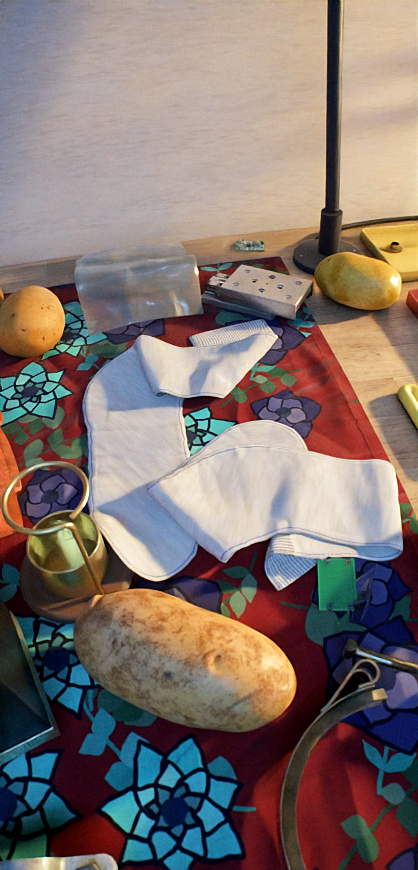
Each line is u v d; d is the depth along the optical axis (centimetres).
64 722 28.0
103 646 26.3
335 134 51.5
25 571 33.9
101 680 26.3
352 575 32.9
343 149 61.9
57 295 58.5
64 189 60.3
